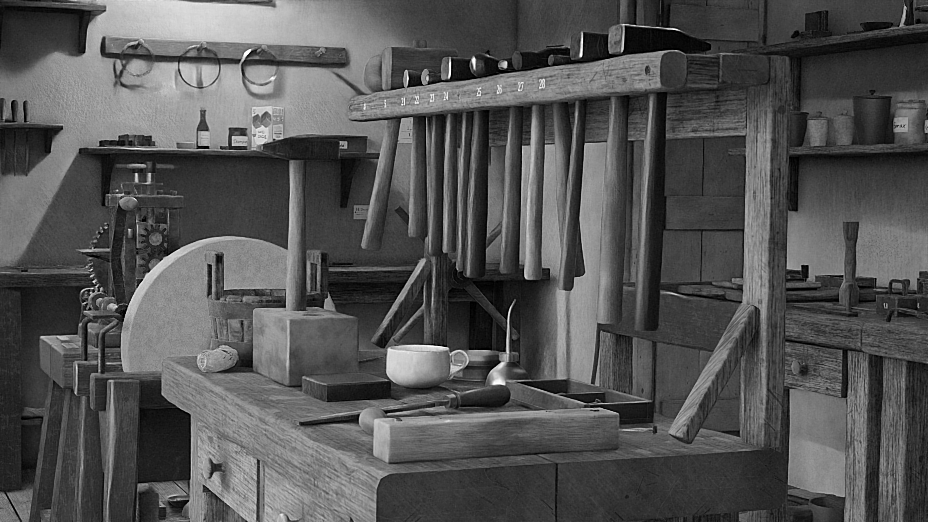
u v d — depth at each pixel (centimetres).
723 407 606.0
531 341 664.9
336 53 643.5
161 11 616.6
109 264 410.2
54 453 409.8
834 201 464.0
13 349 561.2
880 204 443.7
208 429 237.9
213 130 627.1
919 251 427.9
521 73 201.8
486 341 665.9
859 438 353.0
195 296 318.1
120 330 391.9
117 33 610.4
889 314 342.9
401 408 195.9
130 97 613.6
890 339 338.6
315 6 641.1
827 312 364.8
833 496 433.4
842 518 416.2
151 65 613.2
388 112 249.6
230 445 224.9
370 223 264.0
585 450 172.1
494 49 673.2
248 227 634.8
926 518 343.4
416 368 219.2
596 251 608.1
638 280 179.4
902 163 434.5
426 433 164.6
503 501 162.8
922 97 426.3
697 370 602.9
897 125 413.1
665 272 595.8
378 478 157.8
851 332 351.5
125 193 392.2
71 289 608.4
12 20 594.7
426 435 164.6
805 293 400.4
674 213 594.1
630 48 175.6
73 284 565.5
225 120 628.8
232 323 245.5
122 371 325.8
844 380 359.4
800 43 446.6
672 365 598.9
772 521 391.2
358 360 251.2
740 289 412.5
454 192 239.0
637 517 169.2
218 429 221.1
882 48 442.4
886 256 441.3
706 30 595.0
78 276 566.0
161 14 616.7
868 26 421.2
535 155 209.5
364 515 160.8
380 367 248.6
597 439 172.6
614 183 187.4
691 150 597.1
